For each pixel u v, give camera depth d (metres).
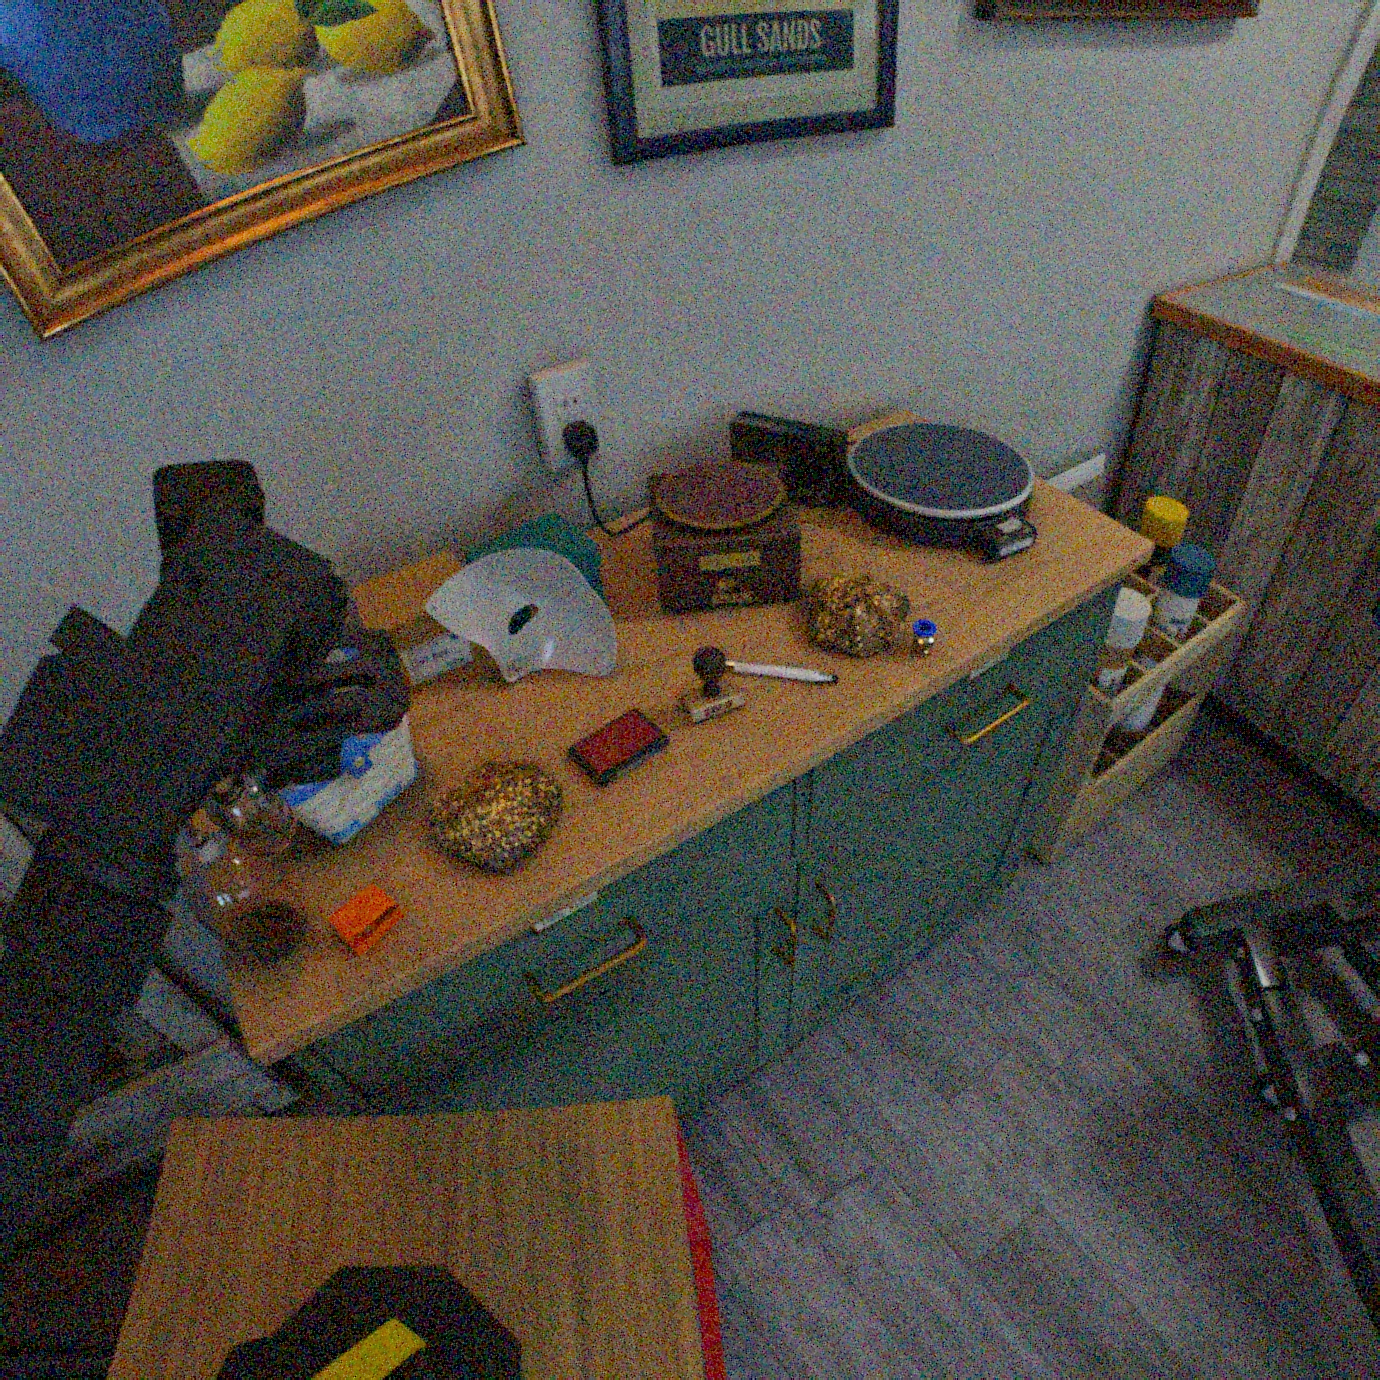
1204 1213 1.097
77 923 0.204
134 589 0.768
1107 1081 1.279
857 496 0.996
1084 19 0.936
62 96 0.499
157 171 0.560
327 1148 0.632
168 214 0.584
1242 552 1.543
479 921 0.649
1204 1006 1.348
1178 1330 0.989
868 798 0.922
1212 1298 1.011
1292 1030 1.153
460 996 0.710
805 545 0.979
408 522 0.915
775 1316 1.074
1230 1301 1.005
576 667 0.849
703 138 0.803
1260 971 1.235
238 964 0.627
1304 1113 1.058
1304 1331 0.970
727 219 0.902
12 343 0.579
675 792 0.730
